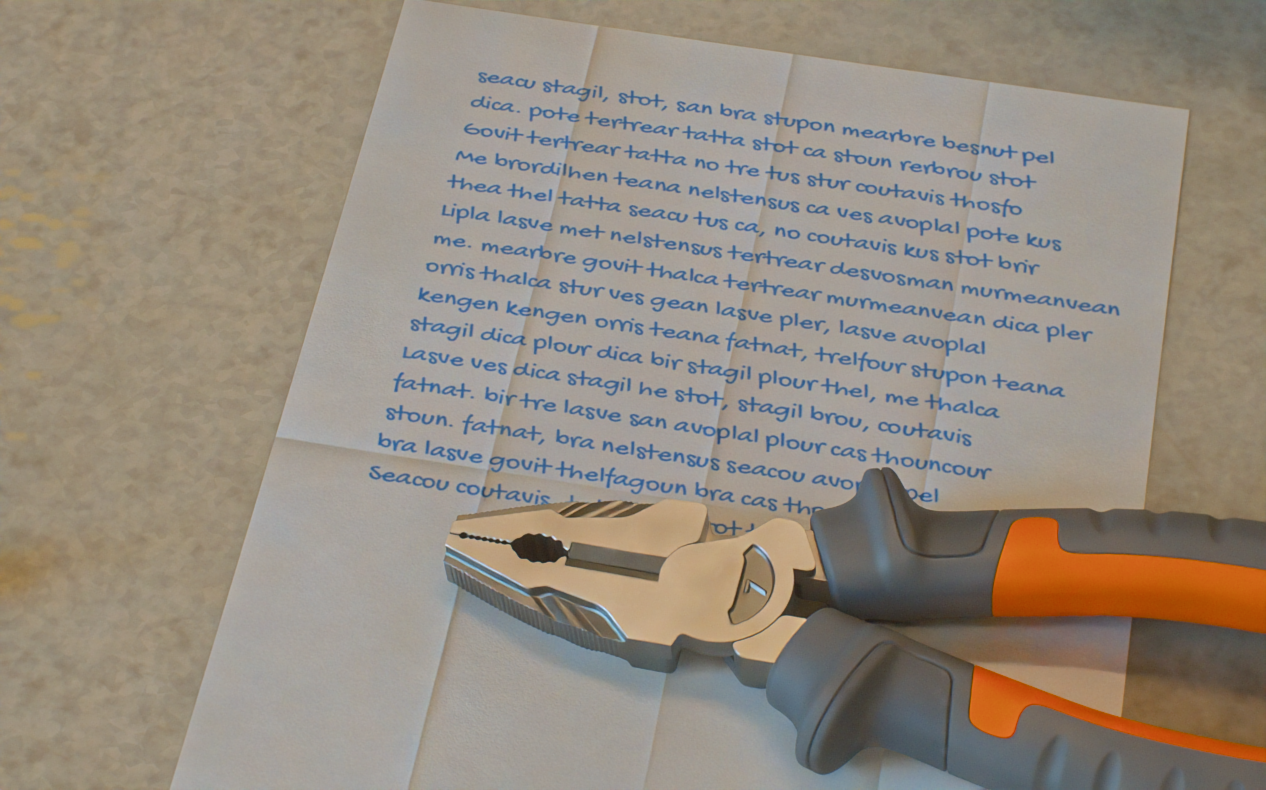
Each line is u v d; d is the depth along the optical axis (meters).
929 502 0.683
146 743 0.648
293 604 0.667
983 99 0.746
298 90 0.744
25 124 0.737
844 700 0.630
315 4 0.759
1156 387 0.701
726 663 0.656
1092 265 0.719
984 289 0.715
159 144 0.735
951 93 0.747
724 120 0.741
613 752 0.649
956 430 0.694
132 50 0.750
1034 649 0.664
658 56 0.752
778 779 0.646
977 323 0.710
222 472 0.685
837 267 0.718
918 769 0.648
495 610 0.667
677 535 0.659
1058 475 0.688
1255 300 0.715
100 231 0.720
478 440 0.690
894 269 0.718
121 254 0.717
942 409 0.697
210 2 0.759
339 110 0.741
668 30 0.756
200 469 0.685
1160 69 0.752
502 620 0.665
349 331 0.706
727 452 0.690
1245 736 0.654
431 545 0.675
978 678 0.632
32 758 0.646
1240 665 0.663
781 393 0.699
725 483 0.685
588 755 0.648
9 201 0.725
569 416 0.694
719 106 0.743
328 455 0.688
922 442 0.692
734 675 0.659
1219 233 0.725
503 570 0.658
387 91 0.744
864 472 0.666
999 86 0.748
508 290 0.713
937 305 0.713
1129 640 0.666
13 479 0.683
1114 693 0.658
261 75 0.747
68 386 0.697
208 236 0.720
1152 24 0.760
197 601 0.667
